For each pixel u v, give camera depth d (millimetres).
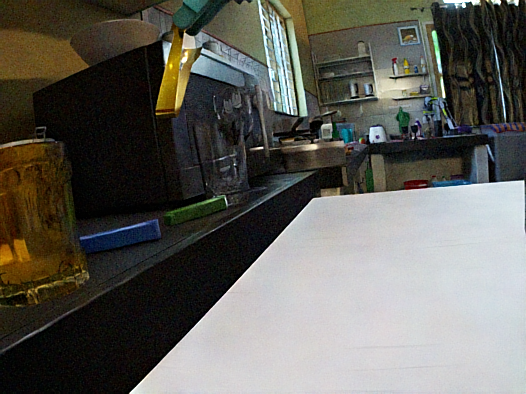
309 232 314
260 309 173
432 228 266
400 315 144
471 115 3844
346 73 4197
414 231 266
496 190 374
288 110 3385
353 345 128
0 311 184
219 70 686
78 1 816
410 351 116
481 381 90
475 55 3662
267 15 3010
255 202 501
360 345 127
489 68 3693
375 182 3854
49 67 742
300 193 721
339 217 357
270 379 115
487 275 163
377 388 100
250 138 826
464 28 3692
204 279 327
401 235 261
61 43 773
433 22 3848
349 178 1041
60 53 772
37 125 615
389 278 185
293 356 127
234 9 1950
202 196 688
